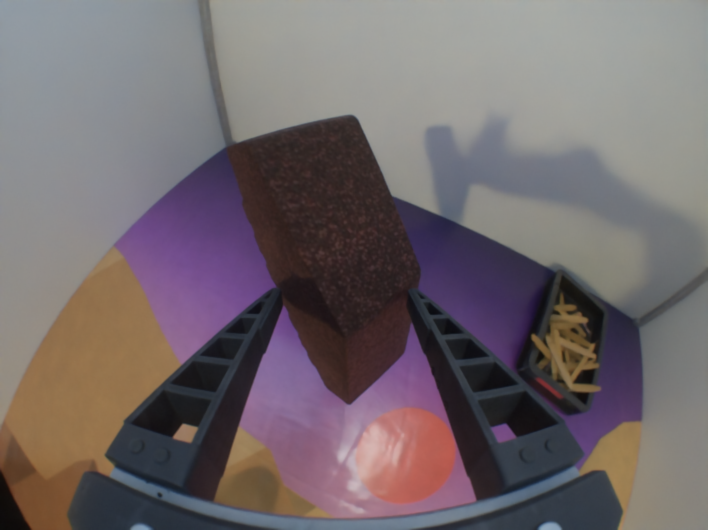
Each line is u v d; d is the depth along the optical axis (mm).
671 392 276
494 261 584
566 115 323
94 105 321
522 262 591
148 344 408
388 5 322
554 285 488
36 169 252
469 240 615
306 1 357
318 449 349
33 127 207
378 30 370
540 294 540
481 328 485
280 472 321
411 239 601
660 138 220
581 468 301
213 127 696
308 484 314
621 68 197
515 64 310
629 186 324
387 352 171
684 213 254
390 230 133
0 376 205
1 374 209
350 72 465
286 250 112
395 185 651
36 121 207
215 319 457
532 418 59
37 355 322
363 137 125
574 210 442
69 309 411
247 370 85
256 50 488
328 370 161
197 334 435
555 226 497
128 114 416
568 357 414
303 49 454
